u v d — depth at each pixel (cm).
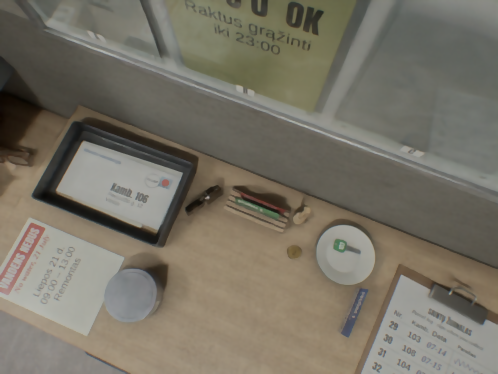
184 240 65.5
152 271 64.0
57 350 142.5
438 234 60.1
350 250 63.7
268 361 59.6
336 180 55.7
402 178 45.6
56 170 67.8
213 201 67.6
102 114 73.1
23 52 58.9
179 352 60.1
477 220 48.4
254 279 63.4
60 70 59.8
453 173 36.9
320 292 62.7
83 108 73.5
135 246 65.3
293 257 64.2
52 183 68.0
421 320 60.8
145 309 56.9
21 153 87.9
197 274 63.7
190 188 68.4
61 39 43.7
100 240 65.6
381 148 38.1
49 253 64.9
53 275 63.7
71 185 67.2
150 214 65.5
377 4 21.7
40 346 143.0
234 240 65.4
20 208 67.5
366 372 58.6
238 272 63.8
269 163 61.1
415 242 65.0
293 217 66.3
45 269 64.0
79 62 53.1
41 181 64.7
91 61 50.9
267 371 59.1
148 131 72.9
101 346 60.4
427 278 62.9
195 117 54.9
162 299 62.6
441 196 45.9
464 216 48.9
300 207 67.1
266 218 64.3
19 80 76.4
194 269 64.0
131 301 57.3
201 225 66.3
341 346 60.1
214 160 70.0
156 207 65.9
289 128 45.3
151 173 67.8
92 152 69.1
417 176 43.4
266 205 62.5
